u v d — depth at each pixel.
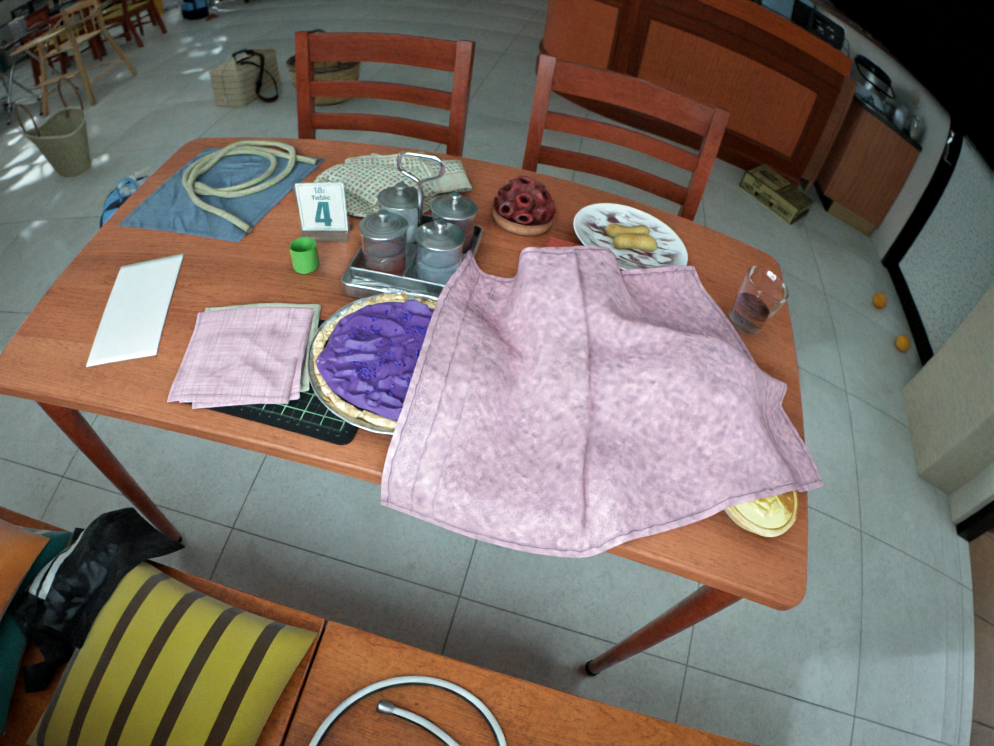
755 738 1.224
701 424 0.596
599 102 2.114
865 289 1.801
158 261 0.761
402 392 0.613
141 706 0.752
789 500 0.585
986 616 1.290
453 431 0.607
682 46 1.564
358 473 0.637
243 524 1.431
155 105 2.350
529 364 0.650
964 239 1.133
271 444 0.642
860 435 1.520
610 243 0.747
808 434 1.514
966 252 1.150
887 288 1.827
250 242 0.765
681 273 0.711
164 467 1.494
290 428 0.644
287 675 0.821
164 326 0.711
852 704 1.234
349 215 0.781
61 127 1.980
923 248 1.512
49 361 0.704
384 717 0.851
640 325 0.625
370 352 0.632
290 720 0.862
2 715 0.800
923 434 1.441
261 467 1.484
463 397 0.606
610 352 0.637
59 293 0.755
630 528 0.588
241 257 0.754
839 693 1.247
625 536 0.586
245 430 0.648
